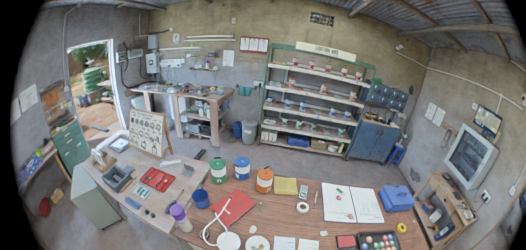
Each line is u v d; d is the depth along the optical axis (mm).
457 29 658
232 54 2557
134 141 947
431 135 1901
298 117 2966
